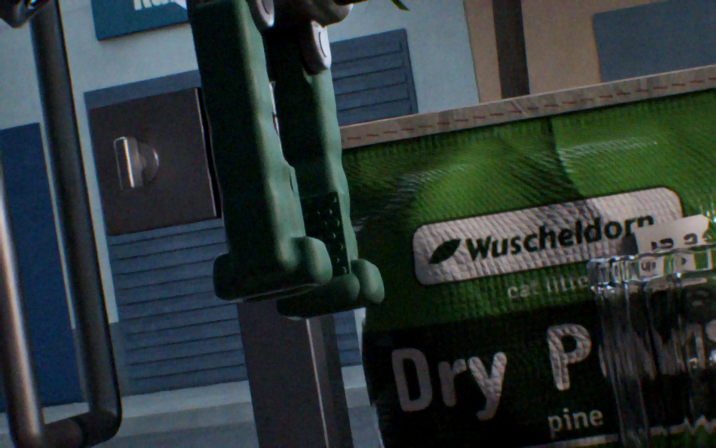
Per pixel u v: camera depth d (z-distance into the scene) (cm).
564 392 72.6
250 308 128.1
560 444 72.5
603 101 77.6
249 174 58.8
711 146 74.5
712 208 73.2
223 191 59.1
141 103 130.2
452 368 73.4
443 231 74.1
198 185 129.1
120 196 131.0
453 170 76.3
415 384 73.9
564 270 72.8
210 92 59.3
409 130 78.7
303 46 66.2
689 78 77.0
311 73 66.8
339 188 66.0
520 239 73.5
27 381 129.3
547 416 72.7
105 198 131.4
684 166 74.2
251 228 58.6
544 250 73.1
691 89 77.0
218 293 59.3
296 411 127.4
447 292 73.4
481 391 73.0
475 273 73.2
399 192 76.1
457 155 77.7
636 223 72.8
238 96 59.0
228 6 59.3
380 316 74.7
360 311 75.8
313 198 65.5
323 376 127.9
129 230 130.9
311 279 58.6
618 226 72.8
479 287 73.1
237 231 58.7
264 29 66.6
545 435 72.5
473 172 76.0
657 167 74.4
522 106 78.0
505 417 72.9
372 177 77.7
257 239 58.6
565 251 72.9
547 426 72.6
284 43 66.4
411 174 76.6
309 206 65.4
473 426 73.0
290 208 59.5
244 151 58.8
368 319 75.2
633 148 75.0
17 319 129.3
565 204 73.5
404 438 74.2
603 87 77.5
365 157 79.1
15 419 129.1
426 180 76.0
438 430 73.4
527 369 72.6
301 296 64.8
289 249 58.7
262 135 58.8
